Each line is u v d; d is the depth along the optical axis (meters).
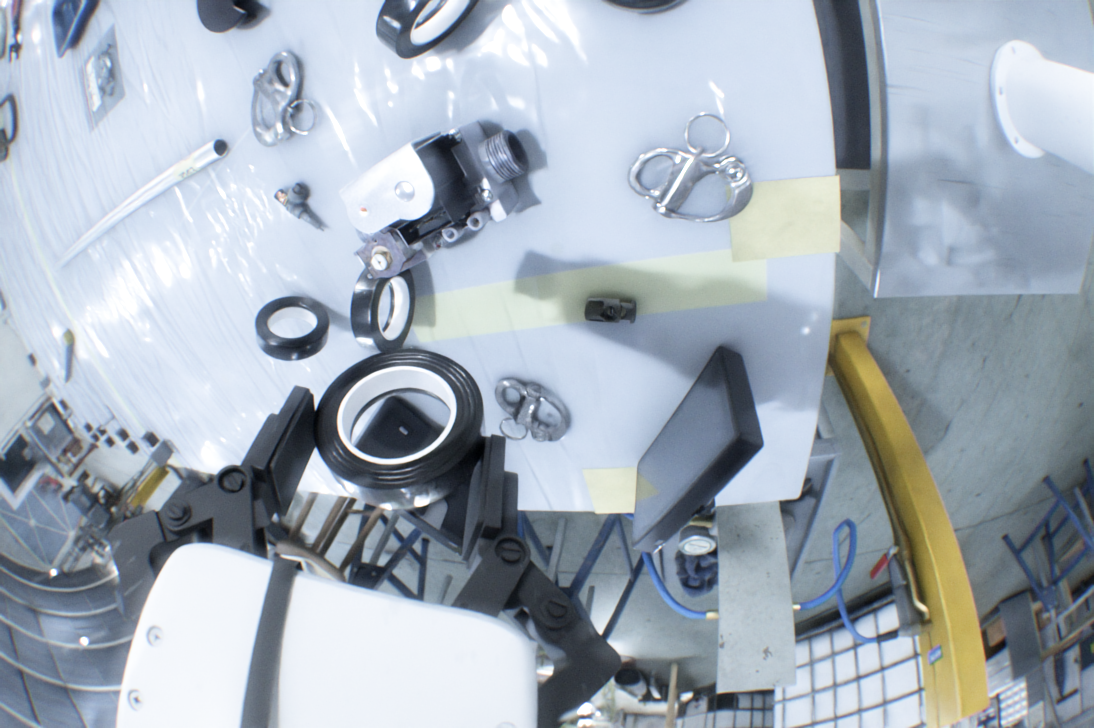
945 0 0.165
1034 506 1.155
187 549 0.077
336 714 0.060
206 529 0.097
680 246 0.245
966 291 0.317
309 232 0.294
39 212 0.371
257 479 0.112
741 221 0.226
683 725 3.223
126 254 0.363
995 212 0.258
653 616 2.268
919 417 1.082
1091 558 0.743
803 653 1.929
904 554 0.530
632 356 0.298
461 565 2.297
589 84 0.202
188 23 0.197
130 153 0.277
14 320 0.757
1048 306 0.700
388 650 0.078
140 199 0.290
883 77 0.243
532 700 0.080
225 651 0.061
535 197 0.247
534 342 0.310
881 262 0.337
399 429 0.360
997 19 0.142
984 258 0.289
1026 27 0.123
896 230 0.314
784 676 0.323
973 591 1.719
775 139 0.194
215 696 0.052
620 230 0.248
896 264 0.332
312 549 1.243
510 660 0.086
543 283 0.280
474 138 0.209
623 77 0.196
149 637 0.055
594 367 0.311
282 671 0.064
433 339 0.328
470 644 0.086
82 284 0.435
